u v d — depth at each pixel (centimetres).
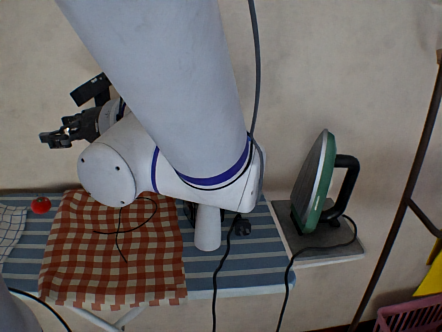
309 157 86.2
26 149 96.3
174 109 28.3
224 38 27.5
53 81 88.4
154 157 50.9
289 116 102.4
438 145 114.9
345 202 89.9
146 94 26.2
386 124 107.9
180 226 91.4
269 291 76.3
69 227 87.4
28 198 96.9
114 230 88.1
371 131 108.4
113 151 48.7
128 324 137.9
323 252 84.8
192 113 29.5
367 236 130.7
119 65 23.2
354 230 90.3
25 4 77.6
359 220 125.9
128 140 51.4
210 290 74.3
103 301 69.3
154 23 20.1
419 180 121.1
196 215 82.7
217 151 36.9
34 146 96.3
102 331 138.7
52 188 103.5
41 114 92.2
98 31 20.1
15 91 87.9
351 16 90.2
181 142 33.5
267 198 115.4
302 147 107.9
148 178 51.8
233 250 84.9
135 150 51.0
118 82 25.8
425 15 91.8
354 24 91.4
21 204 94.2
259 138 104.6
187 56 23.8
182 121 30.1
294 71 96.1
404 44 95.6
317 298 144.6
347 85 99.9
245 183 47.6
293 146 107.4
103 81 67.0
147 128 33.0
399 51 96.5
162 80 24.8
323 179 82.9
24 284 70.3
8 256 76.8
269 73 95.5
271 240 88.5
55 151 98.0
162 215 94.3
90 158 49.1
